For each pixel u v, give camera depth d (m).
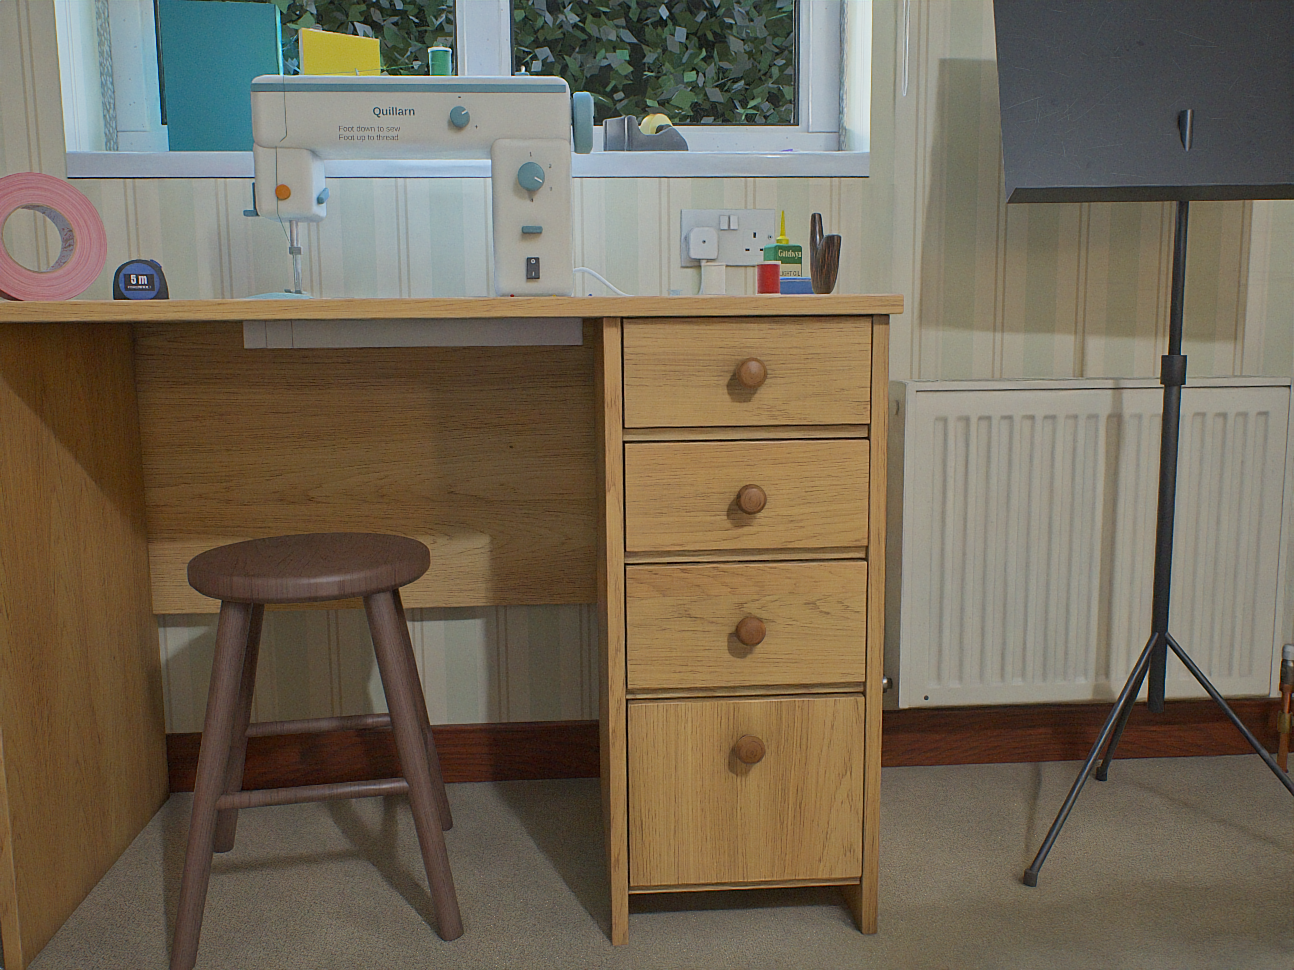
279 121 1.380
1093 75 1.523
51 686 1.387
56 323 1.420
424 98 1.387
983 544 1.725
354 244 1.718
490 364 1.708
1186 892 1.460
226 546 1.473
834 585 1.300
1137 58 1.526
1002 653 1.749
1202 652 1.773
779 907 1.433
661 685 1.303
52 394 1.404
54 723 1.393
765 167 1.738
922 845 1.598
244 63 1.765
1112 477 1.724
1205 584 1.757
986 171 1.767
